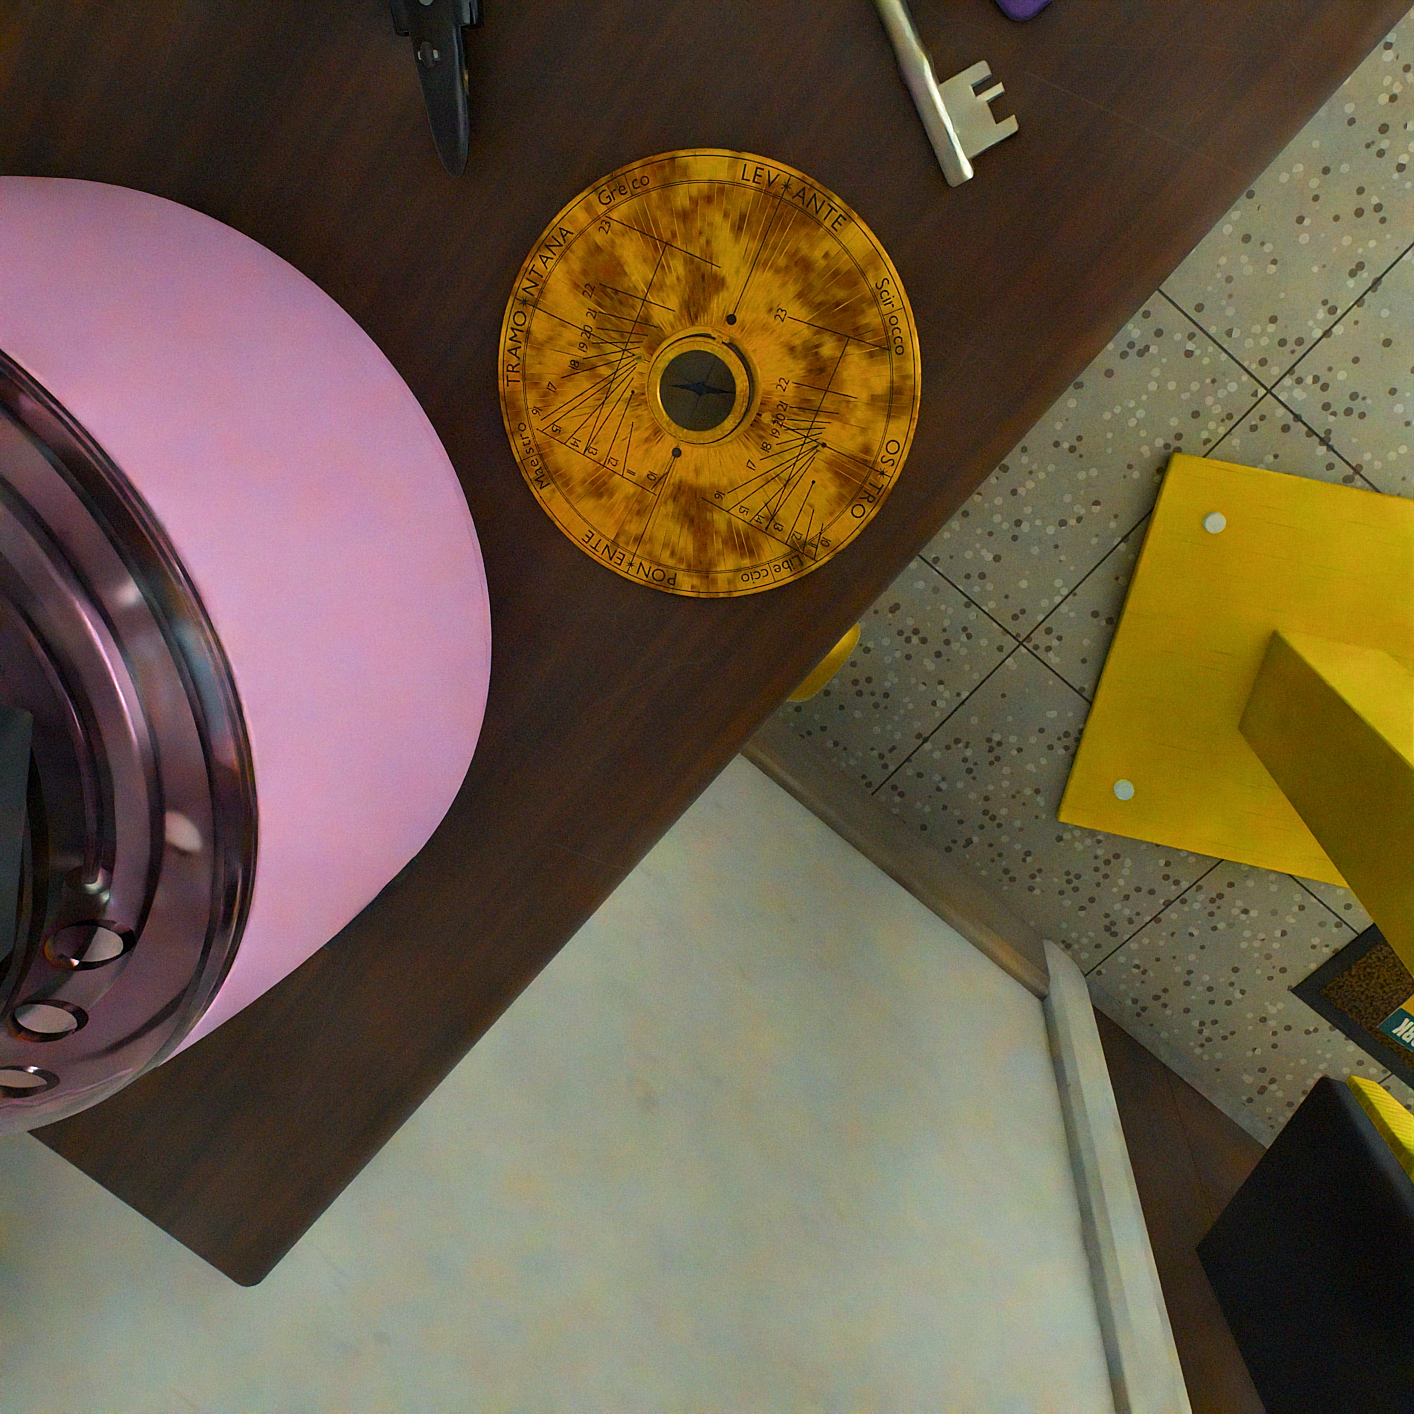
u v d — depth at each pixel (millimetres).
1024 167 220
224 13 234
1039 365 231
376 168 239
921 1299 677
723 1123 676
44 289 175
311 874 202
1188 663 1069
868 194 226
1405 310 956
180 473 173
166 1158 347
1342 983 1164
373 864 228
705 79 223
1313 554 1018
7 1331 370
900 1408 602
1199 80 210
